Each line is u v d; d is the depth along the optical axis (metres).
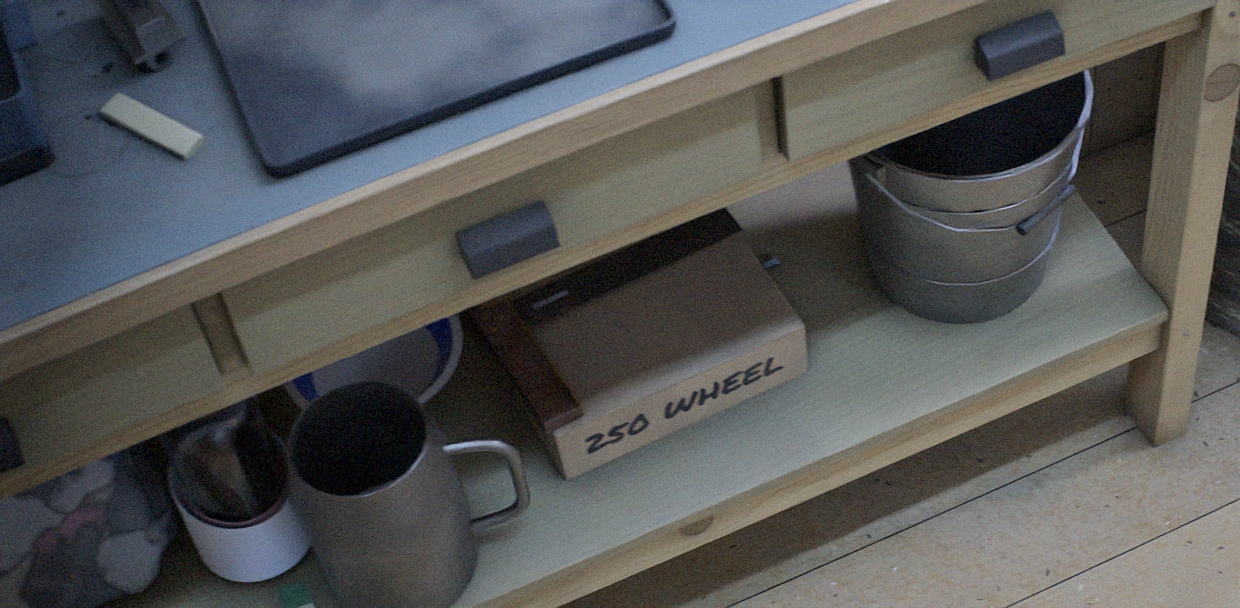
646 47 1.609
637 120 1.603
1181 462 2.415
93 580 1.994
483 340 2.231
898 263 2.164
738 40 1.611
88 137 1.574
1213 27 1.898
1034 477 2.408
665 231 2.212
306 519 1.902
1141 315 2.228
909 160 2.282
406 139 1.558
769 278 2.173
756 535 2.370
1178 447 2.428
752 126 1.706
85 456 1.637
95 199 1.533
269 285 1.576
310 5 1.648
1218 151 2.048
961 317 2.212
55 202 1.533
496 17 1.630
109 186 1.540
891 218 2.099
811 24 1.620
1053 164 2.037
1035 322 2.225
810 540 2.364
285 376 1.684
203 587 2.049
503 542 2.074
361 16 1.637
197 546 2.021
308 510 1.887
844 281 2.266
